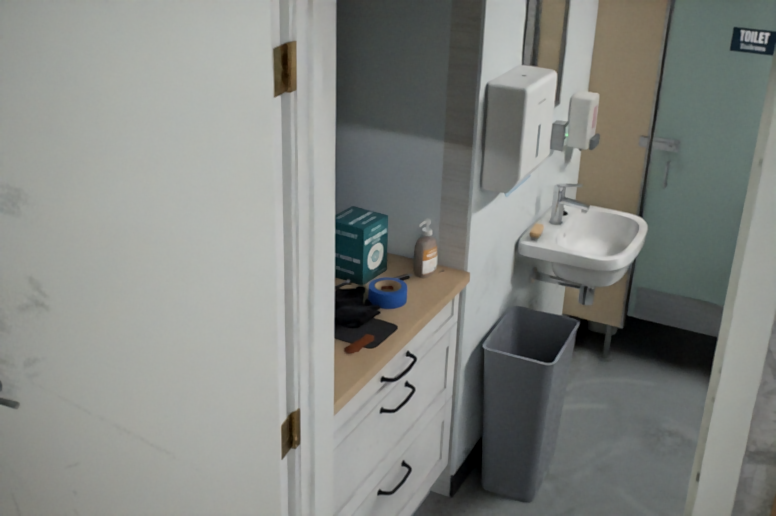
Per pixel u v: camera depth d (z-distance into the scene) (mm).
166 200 1839
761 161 1408
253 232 1801
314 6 1710
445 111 2881
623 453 3688
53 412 2171
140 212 1871
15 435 2244
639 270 4101
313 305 1957
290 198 1821
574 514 3352
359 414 2554
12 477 2306
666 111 3807
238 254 1832
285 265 1886
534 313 3470
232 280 1860
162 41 1709
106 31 1739
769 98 1408
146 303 1955
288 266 1884
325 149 1882
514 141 2859
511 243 3415
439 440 3234
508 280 3479
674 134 3825
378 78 2947
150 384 2038
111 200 1884
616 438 3778
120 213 1889
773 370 1517
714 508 1636
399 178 3040
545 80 2924
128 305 1973
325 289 2010
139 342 2002
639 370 4259
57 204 1933
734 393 1544
